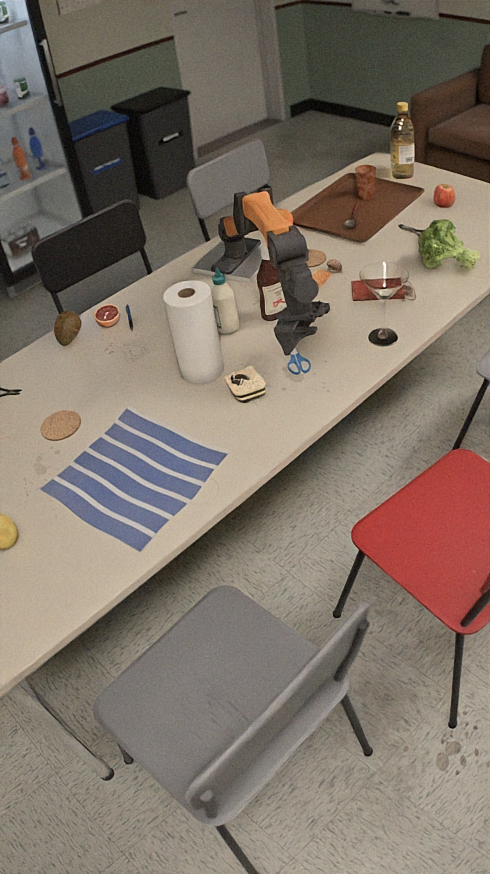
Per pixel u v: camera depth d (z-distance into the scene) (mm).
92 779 1607
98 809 1544
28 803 1561
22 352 1774
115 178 3789
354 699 1706
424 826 1428
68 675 1845
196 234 3706
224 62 4499
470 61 3860
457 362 2655
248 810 1515
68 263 2212
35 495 1381
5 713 1766
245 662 1359
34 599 1188
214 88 4554
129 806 1546
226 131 4827
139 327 1789
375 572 1994
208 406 1524
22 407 1601
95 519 1315
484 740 1567
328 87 4844
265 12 4411
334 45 4554
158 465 1404
